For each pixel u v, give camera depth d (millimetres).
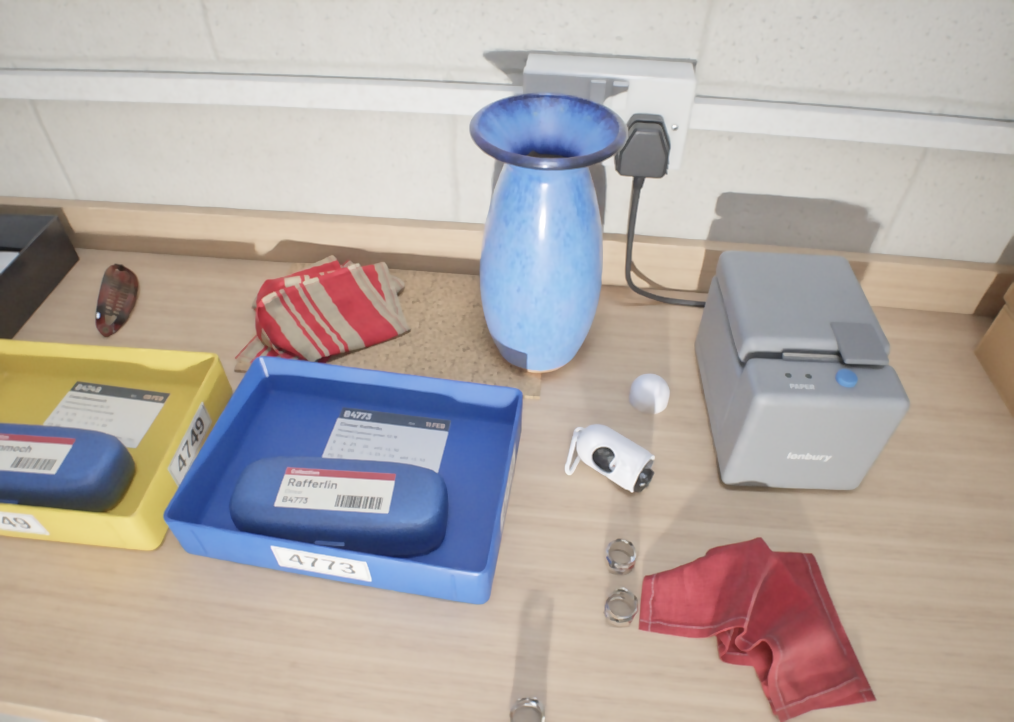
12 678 431
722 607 462
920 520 528
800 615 456
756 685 437
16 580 482
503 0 557
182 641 453
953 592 483
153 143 689
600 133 514
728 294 549
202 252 766
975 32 530
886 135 583
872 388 474
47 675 433
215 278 742
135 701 424
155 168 711
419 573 454
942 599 479
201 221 735
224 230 740
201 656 446
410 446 570
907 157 612
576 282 547
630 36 566
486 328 681
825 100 585
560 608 476
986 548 509
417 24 578
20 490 490
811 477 527
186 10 588
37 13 601
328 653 450
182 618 465
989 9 517
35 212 750
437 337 671
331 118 650
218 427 531
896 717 421
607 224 701
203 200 734
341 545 478
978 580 490
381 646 454
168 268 755
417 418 592
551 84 561
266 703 426
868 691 432
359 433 580
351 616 469
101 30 608
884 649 453
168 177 717
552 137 537
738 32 554
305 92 615
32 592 475
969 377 643
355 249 740
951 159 608
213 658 446
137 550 502
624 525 525
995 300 693
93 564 493
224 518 518
